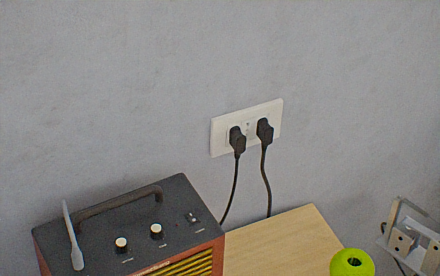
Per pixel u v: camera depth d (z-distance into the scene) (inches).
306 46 43.73
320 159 51.80
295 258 49.99
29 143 39.69
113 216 41.17
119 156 43.22
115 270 38.72
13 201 42.01
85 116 40.09
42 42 35.83
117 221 40.94
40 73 36.98
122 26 37.20
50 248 39.57
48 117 39.06
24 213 43.02
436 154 57.85
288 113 47.07
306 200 54.45
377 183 57.02
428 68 50.13
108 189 44.68
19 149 39.67
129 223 40.86
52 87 37.87
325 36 43.85
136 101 40.93
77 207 44.58
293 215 52.53
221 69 42.05
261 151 48.46
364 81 48.16
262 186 51.03
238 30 40.65
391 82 49.43
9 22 34.36
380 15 44.66
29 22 34.80
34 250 45.50
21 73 36.51
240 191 50.35
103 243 39.89
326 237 51.27
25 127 38.85
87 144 41.52
